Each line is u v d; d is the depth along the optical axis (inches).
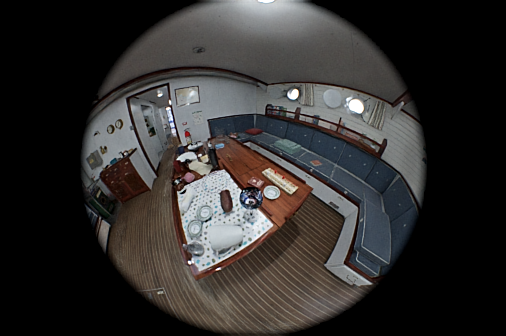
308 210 44.69
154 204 40.07
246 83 74.16
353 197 30.43
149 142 60.97
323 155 56.34
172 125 268.64
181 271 16.44
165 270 13.51
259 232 14.12
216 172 27.37
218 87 62.16
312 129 57.71
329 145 51.04
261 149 78.64
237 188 22.60
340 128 39.37
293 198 20.09
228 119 82.80
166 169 71.76
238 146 42.43
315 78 36.43
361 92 20.36
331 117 44.86
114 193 21.30
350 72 15.45
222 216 16.42
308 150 67.36
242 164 30.94
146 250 16.19
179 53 15.33
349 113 33.85
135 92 21.00
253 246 11.27
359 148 34.80
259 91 82.61
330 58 14.88
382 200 20.60
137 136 36.98
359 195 28.64
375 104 16.80
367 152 31.43
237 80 67.55
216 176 25.89
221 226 11.86
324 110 46.60
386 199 17.59
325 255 23.04
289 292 13.23
